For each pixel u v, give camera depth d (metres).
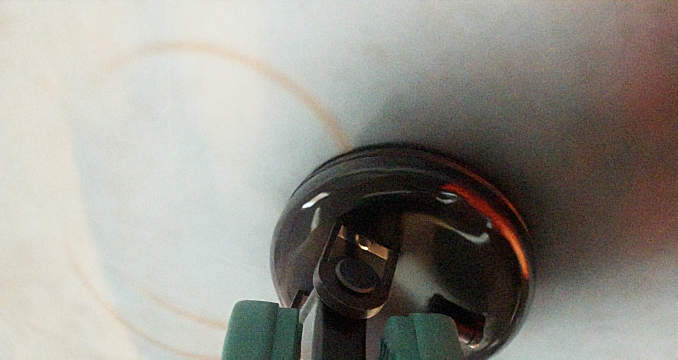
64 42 0.152
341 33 0.137
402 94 0.141
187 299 0.188
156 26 0.145
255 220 0.167
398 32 0.134
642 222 0.143
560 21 0.125
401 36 0.134
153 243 0.180
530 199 0.147
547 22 0.125
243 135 0.155
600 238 0.148
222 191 0.165
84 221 0.182
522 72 0.132
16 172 0.179
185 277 0.184
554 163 0.141
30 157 0.175
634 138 0.133
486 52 0.132
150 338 0.202
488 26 0.129
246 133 0.155
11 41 0.156
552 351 0.169
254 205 0.165
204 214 0.170
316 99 0.146
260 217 0.167
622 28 0.122
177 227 0.175
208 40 0.144
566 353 0.168
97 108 0.160
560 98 0.133
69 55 0.154
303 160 0.155
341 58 0.140
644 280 0.151
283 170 0.158
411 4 0.130
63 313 0.207
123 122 0.161
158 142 0.162
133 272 0.188
